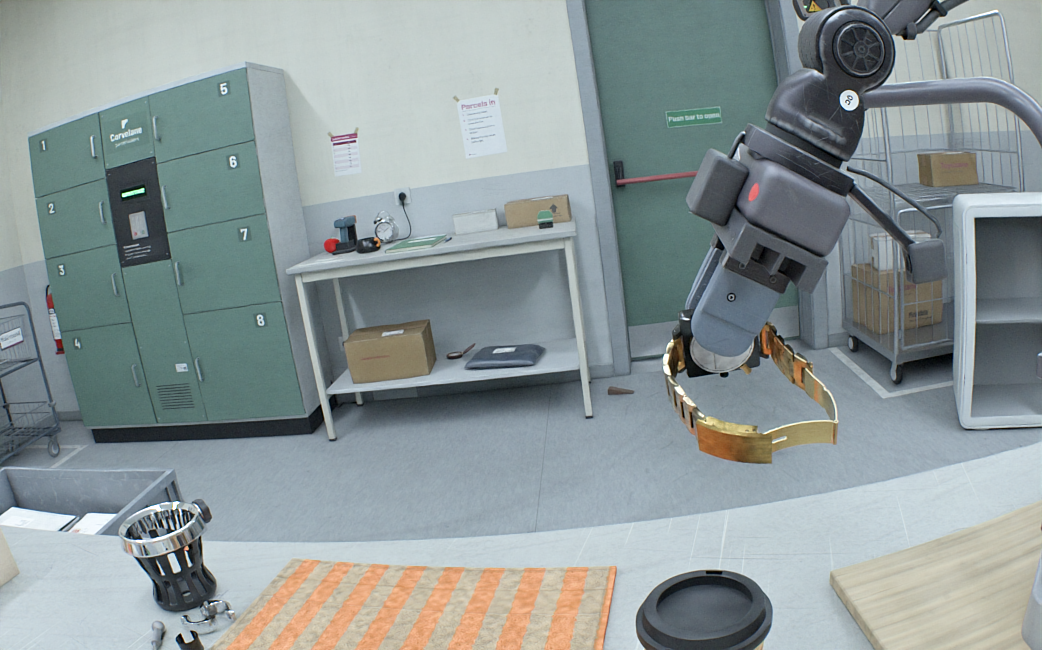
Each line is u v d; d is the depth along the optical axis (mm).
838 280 3578
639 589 663
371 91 3561
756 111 3629
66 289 3397
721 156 378
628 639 587
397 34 3489
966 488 695
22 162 3789
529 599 668
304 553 810
